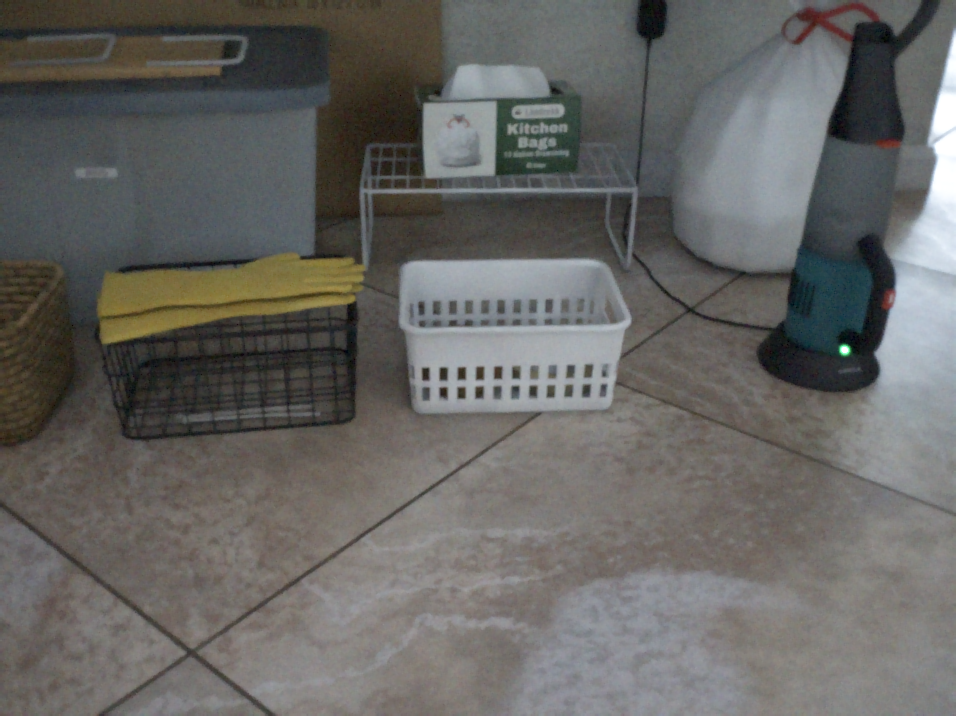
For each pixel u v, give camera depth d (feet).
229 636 2.794
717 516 3.288
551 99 4.710
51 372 3.741
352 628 2.826
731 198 4.683
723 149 4.646
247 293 3.650
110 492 3.367
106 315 3.491
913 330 4.470
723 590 2.979
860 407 3.893
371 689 2.633
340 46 5.245
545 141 4.801
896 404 3.915
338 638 2.792
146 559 3.073
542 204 5.819
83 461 3.522
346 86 5.327
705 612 2.897
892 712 2.585
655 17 5.364
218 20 5.136
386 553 3.109
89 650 2.743
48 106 3.827
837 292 3.865
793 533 3.215
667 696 2.623
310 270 3.817
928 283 4.912
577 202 5.855
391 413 3.819
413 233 5.409
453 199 5.843
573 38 5.498
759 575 3.039
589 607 2.910
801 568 3.068
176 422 3.748
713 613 2.894
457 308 4.191
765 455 3.599
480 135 4.734
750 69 4.711
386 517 3.265
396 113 5.406
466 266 4.114
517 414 3.822
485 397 3.769
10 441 3.586
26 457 3.540
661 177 5.897
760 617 2.882
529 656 2.741
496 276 4.140
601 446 3.638
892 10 5.586
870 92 3.597
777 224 4.630
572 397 3.798
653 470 3.511
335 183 5.525
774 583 3.008
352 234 5.387
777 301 4.716
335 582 2.992
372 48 5.262
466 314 4.205
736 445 3.653
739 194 4.661
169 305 3.556
